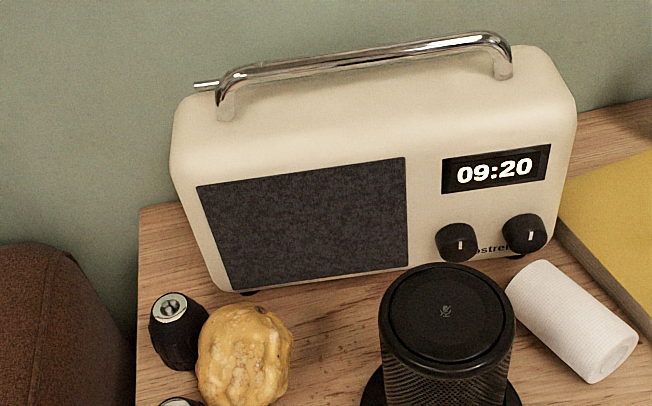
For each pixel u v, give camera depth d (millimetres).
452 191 420
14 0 441
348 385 444
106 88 501
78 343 526
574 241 488
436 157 398
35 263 540
